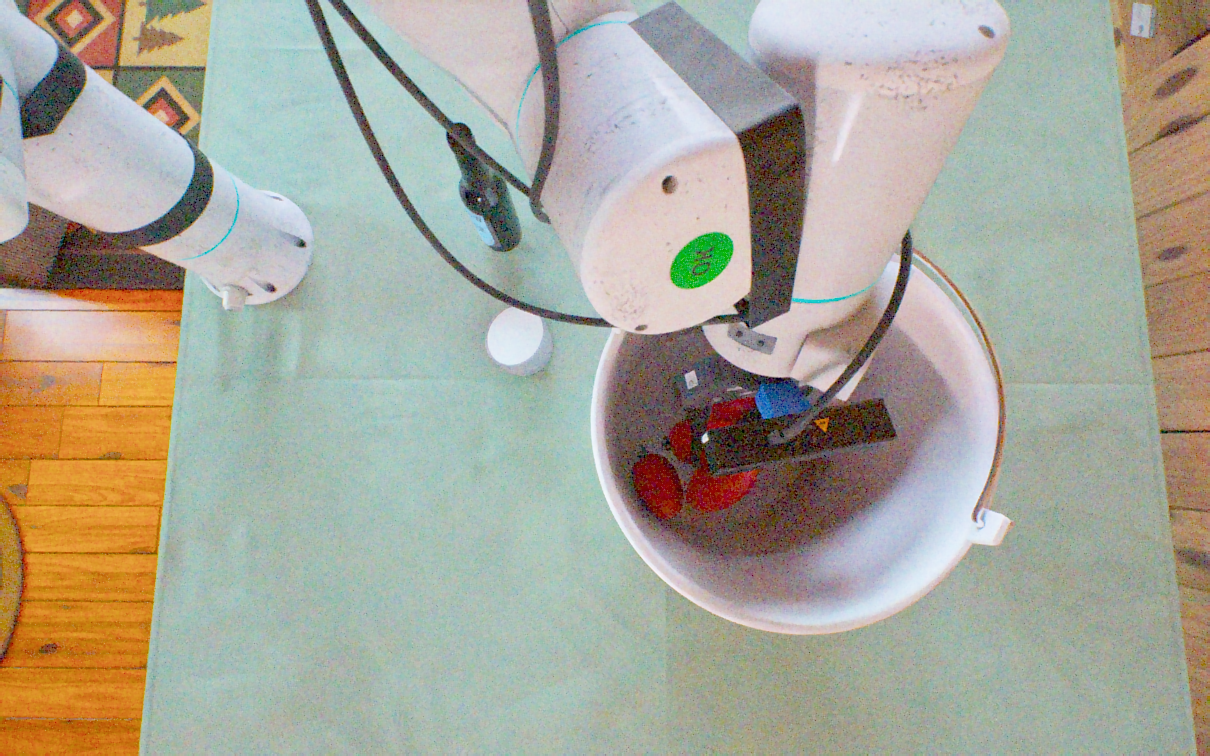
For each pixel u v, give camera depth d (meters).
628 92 0.201
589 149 0.200
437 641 0.628
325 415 0.660
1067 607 0.632
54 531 1.520
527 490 0.649
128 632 1.488
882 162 0.202
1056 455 0.653
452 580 0.637
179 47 1.686
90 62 1.680
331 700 0.621
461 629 0.630
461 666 0.625
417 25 0.210
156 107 1.662
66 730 1.459
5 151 0.330
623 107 0.197
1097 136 0.701
